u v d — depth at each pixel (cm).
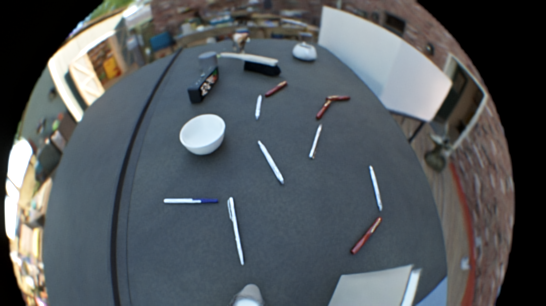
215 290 33.4
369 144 49.2
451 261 112.6
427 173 158.8
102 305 28.8
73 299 27.3
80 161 50.3
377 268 35.1
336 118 52.6
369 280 23.0
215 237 37.5
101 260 33.8
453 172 163.0
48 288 25.4
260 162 44.5
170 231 37.6
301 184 42.5
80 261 33.3
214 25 158.7
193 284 33.6
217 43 83.7
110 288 28.2
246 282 34.3
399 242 37.5
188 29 151.2
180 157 45.0
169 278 33.7
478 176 93.1
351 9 194.8
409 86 64.8
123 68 297.6
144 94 60.8
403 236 38.1
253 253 36.5
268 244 37.2
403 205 41.6
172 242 36.7
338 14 64.5
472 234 114.8
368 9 146.0
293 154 45.7
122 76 306.8
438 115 193.3
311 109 53.4
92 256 34.1
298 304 32.6
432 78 47.5
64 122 137.3
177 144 46.8
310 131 49.2
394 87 69.9
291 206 40.4
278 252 36.7
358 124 52.6
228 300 32.7
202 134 46.1
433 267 34.0
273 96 55.3
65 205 42.1
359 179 43.8
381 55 57.7
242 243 37.2
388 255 36.2
